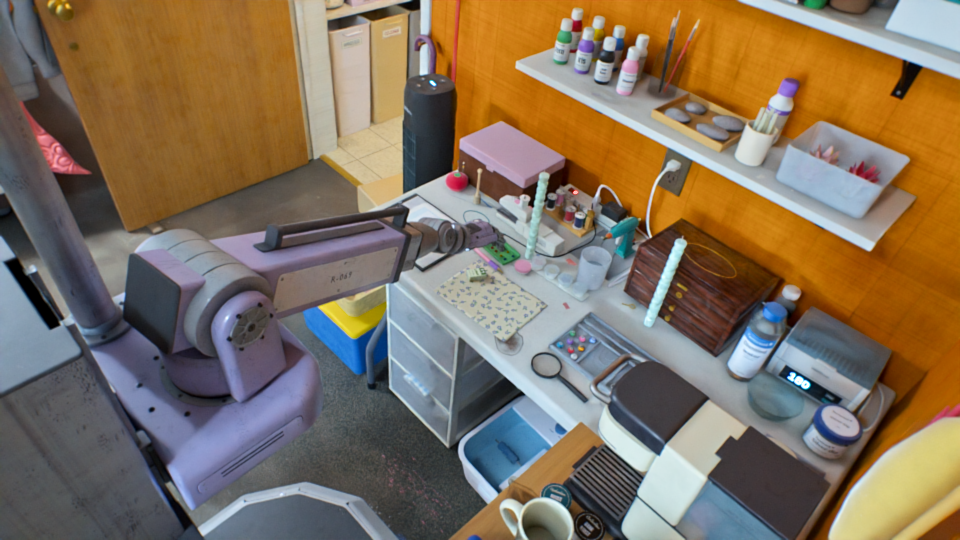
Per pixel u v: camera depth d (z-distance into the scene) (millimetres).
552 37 1605
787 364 1281
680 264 1328
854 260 1279
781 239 1379
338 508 1529
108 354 834
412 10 3442
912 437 479
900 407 1251
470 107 1969
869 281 1275
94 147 2284
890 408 1363
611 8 1441
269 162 2870
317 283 868
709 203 1475
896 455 485
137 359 832
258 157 2813
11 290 601
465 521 1787
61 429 581
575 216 1668
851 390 1205
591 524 943
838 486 1147
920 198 1140
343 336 2029
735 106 1323
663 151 1507
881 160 1160
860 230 1045
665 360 1332
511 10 1668
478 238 1281
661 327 1404
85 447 613
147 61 2250
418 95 1744
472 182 1745
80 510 653
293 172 2992
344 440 1949
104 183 2812
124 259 2463
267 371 793
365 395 2079
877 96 1119
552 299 1443
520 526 879
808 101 1210
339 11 2860
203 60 2392
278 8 2491
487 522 977
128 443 653
